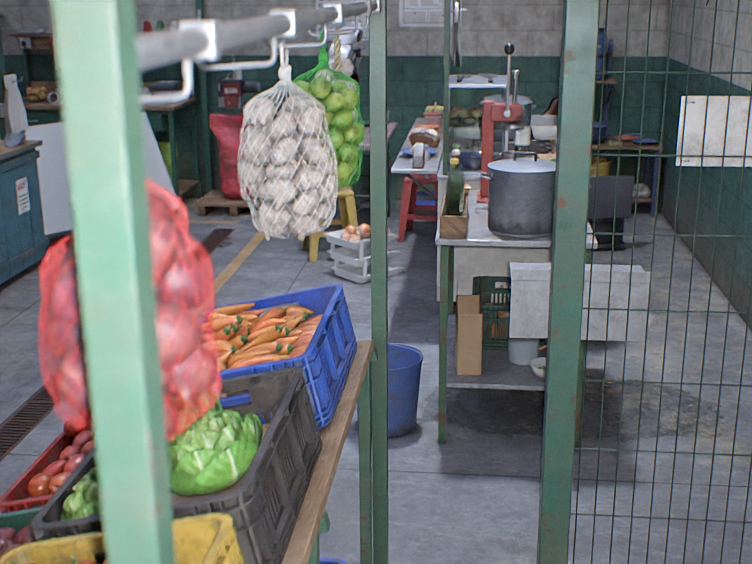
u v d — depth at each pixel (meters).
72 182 0.648
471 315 3.854
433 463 3.756
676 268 6.298
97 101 0.630
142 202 0.674
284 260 6.520
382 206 2.439
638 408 4.233
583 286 2.470
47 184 6.701
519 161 3.702
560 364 2.534
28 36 8.010
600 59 7.522
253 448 1.669
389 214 7.804
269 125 1.662
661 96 7.840
